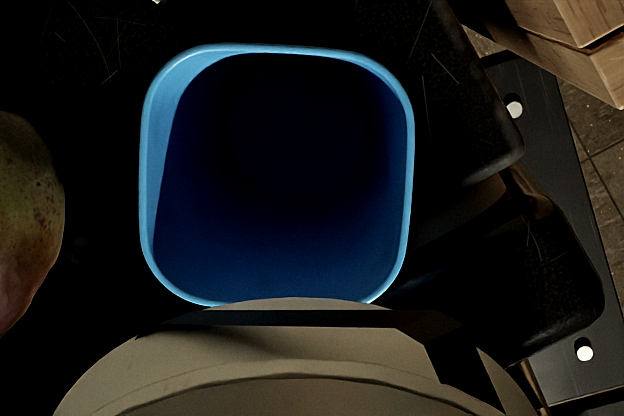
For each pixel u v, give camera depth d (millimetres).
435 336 123
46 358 387
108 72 366
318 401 111
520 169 433
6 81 368
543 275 379
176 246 291
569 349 1240
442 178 369
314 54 263
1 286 320
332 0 359
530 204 379
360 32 360
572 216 1210
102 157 372
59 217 331
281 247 319
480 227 382
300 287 288
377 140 339
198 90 311
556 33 327
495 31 551
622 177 1212
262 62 357
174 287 276
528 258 378
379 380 117
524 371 478
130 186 374
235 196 348
